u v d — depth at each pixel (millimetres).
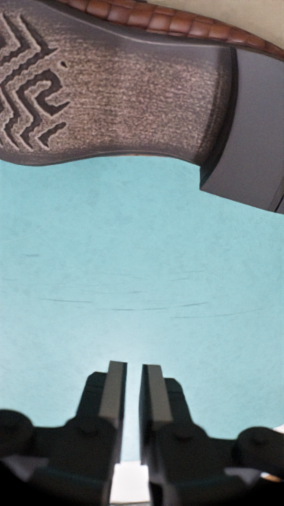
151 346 256
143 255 255
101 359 243
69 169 239
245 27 110
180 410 62
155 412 55
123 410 55
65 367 235
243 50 73
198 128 121
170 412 56
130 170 252
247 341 283
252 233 284
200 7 101
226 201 276
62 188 237
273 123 92
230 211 277
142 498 250
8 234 225
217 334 273
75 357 237
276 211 125
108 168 248
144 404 63
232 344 278
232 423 282
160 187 259
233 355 279
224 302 275
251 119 94
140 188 255
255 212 285
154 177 258
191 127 121
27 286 228
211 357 272
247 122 95
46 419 226
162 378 75
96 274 244
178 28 87
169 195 261
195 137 125
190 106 113
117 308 248
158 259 258
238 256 279
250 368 286
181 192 264
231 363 278
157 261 258
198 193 268
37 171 232
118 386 67
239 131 99
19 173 227
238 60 77
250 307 283
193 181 267
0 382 215
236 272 278
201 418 270
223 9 99
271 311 291
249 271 283
